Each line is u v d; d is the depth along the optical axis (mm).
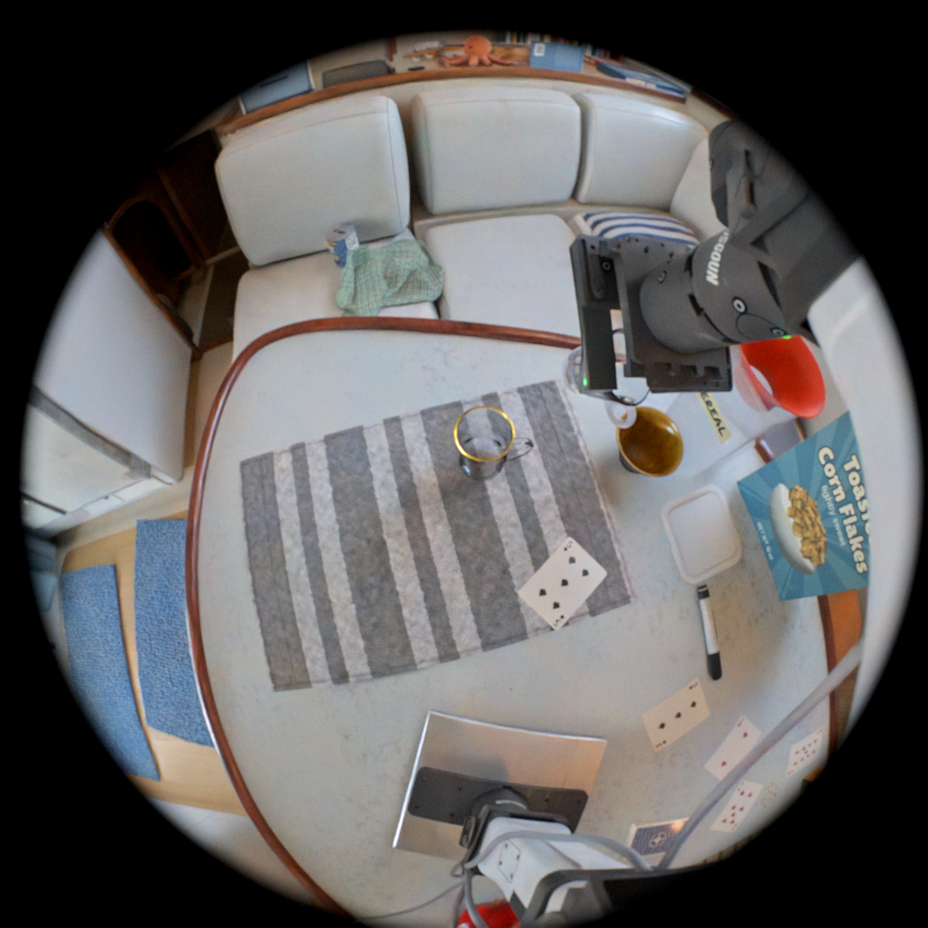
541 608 434
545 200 1007
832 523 318
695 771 367
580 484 479
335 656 414
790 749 360
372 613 431
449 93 675
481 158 826
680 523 468
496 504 470
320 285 921
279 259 939
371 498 470
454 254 959
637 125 750
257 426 501
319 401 512
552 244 977
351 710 398
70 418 584
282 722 388
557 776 364
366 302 856
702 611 427
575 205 1064
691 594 442
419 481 477
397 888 313
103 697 917
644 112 720
